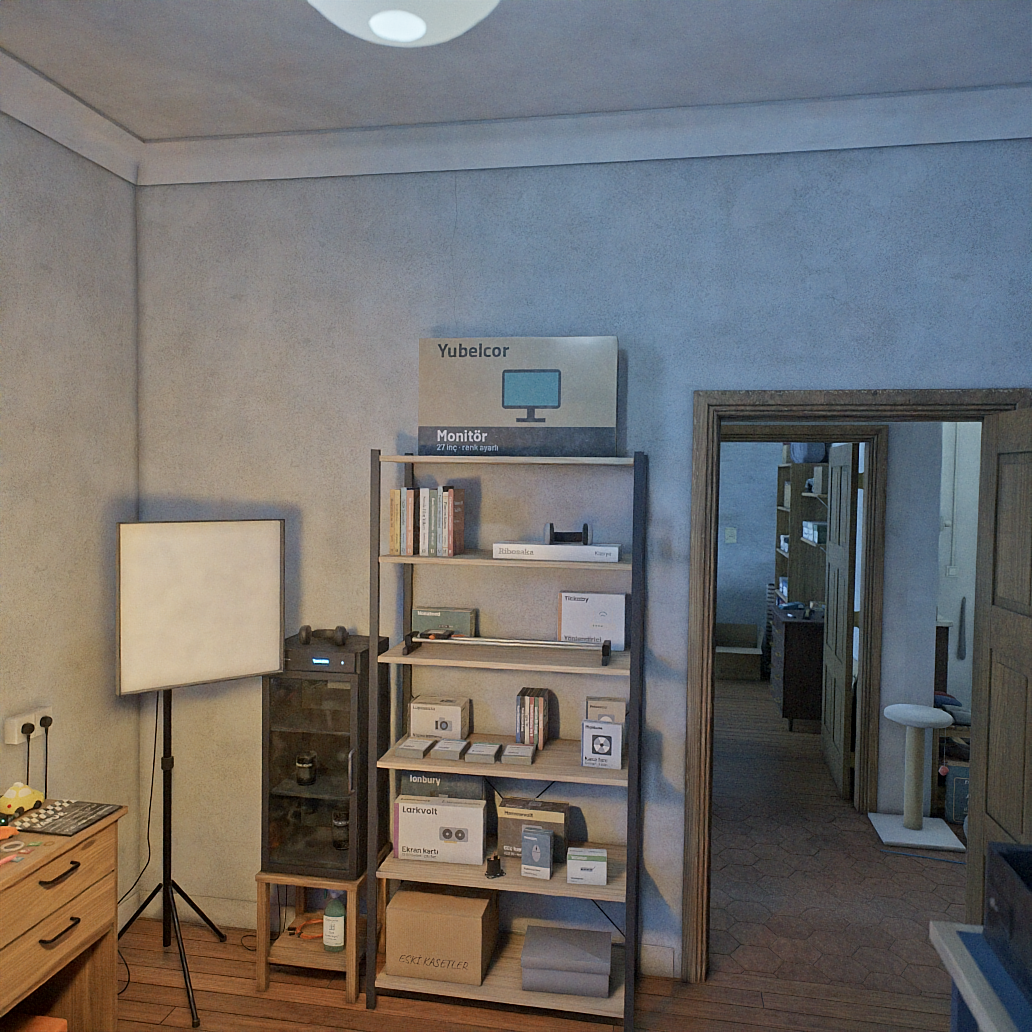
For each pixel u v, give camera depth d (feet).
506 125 9.972
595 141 10.001
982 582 9.343
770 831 14.667
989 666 9.133
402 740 10.285
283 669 9.496
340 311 10.773
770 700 23.384
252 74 8.939
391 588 10.798
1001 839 8.768
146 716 11.487
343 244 10.730
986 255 9.415
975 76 8.799
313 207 10.781
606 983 9.365
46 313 9.660
